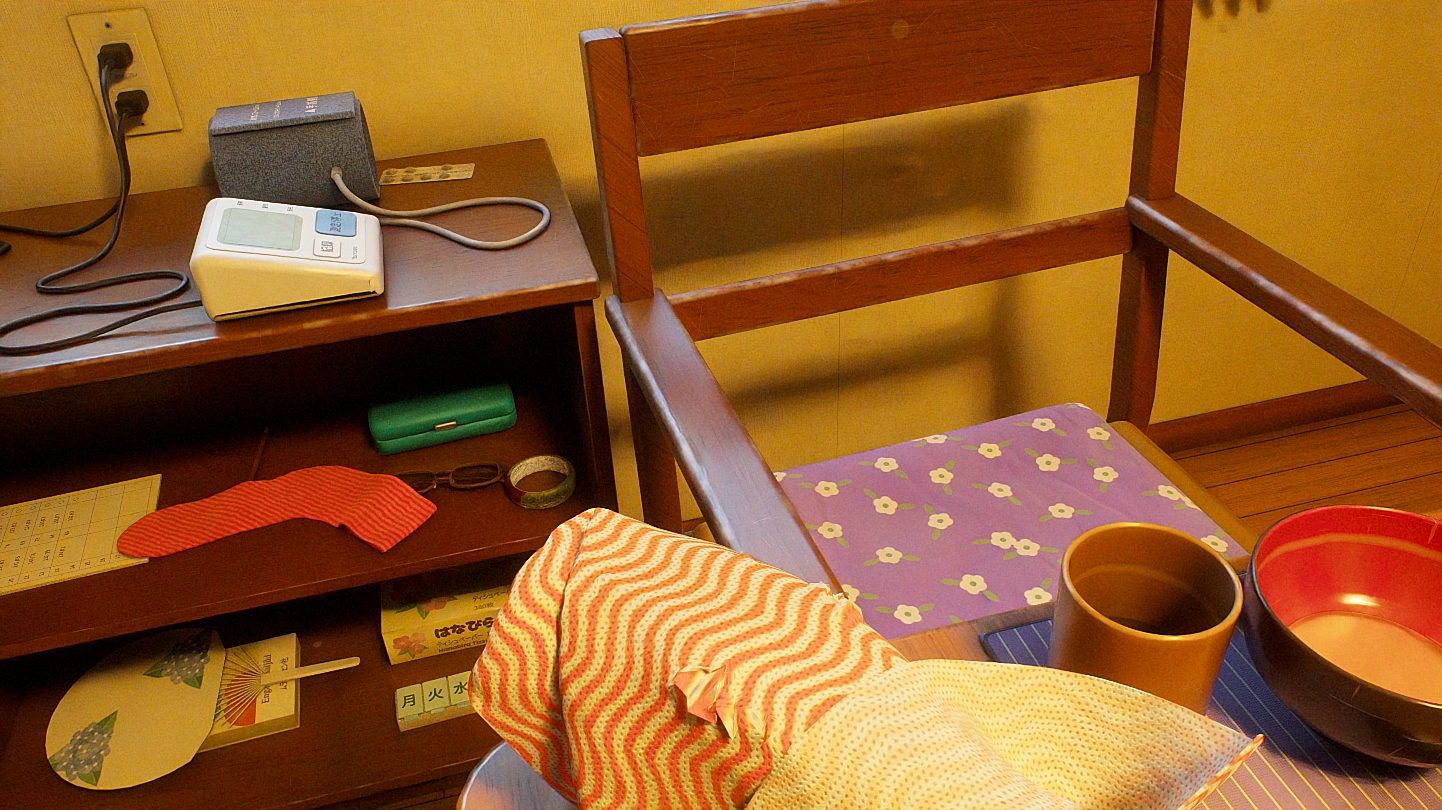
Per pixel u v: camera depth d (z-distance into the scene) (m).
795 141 1.308
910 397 1.568
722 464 0.717
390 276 0.950
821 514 0.941
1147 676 0.421
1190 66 1.392
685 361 0.822
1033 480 0.978
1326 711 0.420
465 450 1.228
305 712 1.305
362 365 1.293
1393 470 1.701
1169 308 1.603
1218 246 0.934
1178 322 1.623
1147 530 0.461
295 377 1.279
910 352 1.524
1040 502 0.948
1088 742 0.348
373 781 1.220
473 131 1.203
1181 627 0.473
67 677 1.368
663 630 0.356
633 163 0.856
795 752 0.318
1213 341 1.662
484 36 1.152
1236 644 0.510
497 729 0.395
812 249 1.394
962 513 0.939
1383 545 0.488
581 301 0.960
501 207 1.059
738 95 0.866
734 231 1.352
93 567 1.088
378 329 0.905
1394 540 0.485
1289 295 0.863
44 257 1.014
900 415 1.582
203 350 0.876
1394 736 0.407
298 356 1.266
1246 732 0.469
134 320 0.888
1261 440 1.778
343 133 1.020
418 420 1.211
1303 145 1.505
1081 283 1.536
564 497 1.138
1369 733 0.412
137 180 1.141
